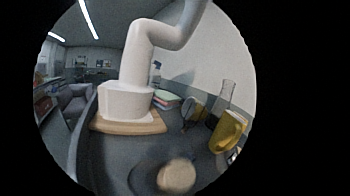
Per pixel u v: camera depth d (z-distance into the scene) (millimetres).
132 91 123
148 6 472
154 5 430
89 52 2426
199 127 162
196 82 339
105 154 63
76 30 651
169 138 125
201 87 308
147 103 152
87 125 86
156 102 300
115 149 79
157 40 130
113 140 96
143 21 95
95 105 169
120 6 437
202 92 302
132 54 120
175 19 377
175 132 145
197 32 248
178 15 322
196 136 124
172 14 381
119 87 131
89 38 1491
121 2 337
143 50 120
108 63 3250
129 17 809
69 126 579
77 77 2316
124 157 69
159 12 570
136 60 124
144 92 132
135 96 125
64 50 1210
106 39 1904
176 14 336
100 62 2929
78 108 676
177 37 113
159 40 129
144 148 95
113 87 123
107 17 687
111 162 53
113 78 3723
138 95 127
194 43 304
